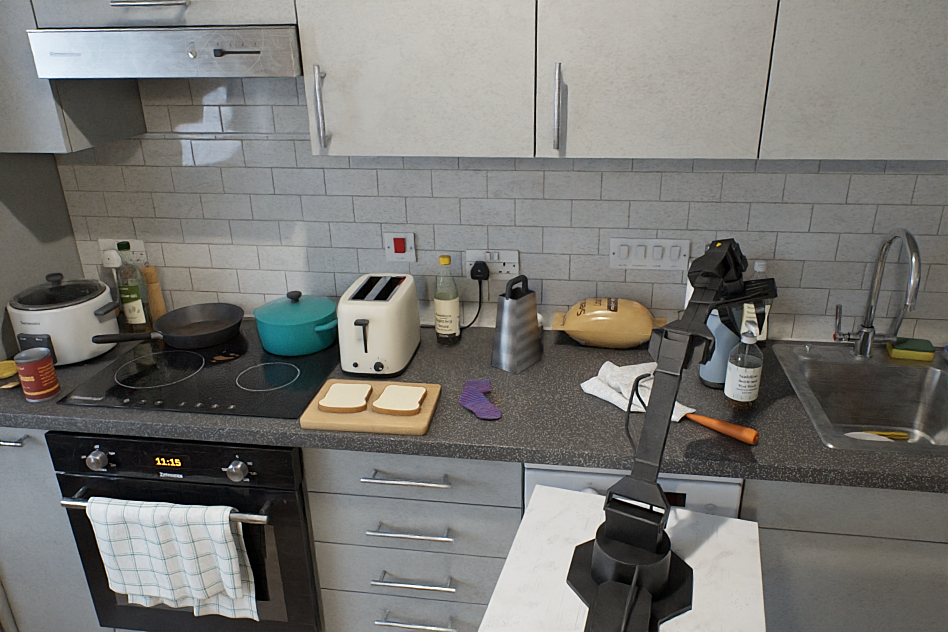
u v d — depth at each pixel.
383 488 1.602
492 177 1.872
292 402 1.638
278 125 1.905
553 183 1.854
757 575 1.216
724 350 1.626
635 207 1.847
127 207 2.065
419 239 1.969
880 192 1.744
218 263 2.091
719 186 1.795
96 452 1.618
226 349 1.912
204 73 1.515
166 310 2.132
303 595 1.704
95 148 2.009
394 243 1.967
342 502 1.634
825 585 1.524
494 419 1.564
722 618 1.131
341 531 1.668
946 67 1.339
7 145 1.689
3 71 1.619
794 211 1.792
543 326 2.014
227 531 1.567
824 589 1.529
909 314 1.848
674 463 1.420
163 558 1.617
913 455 1.410
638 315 1.830
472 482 1.559
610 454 1.434
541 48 1.430
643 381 1.677
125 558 1.641
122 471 1.639
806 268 1.842
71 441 1.627
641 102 1.441
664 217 1.845
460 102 1.494
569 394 1.662
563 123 1.480
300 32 1.489
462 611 1.707
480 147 1.524
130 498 1.667
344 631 1.791
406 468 1.571
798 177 1.759
